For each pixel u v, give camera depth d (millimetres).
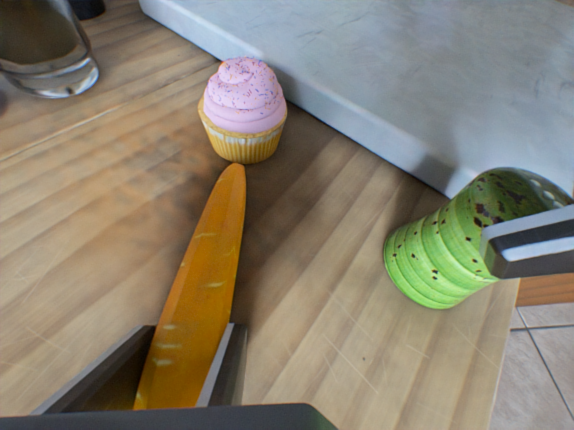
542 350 892
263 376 115
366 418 111
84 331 116
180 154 179
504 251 58
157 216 151
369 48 238
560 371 861
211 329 100
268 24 239
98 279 128
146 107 200
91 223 144
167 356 90
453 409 117
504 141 185
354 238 159
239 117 148
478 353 131
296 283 139
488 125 193
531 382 832
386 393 117
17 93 191
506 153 177
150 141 182
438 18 302
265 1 267
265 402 110
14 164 158
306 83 200
